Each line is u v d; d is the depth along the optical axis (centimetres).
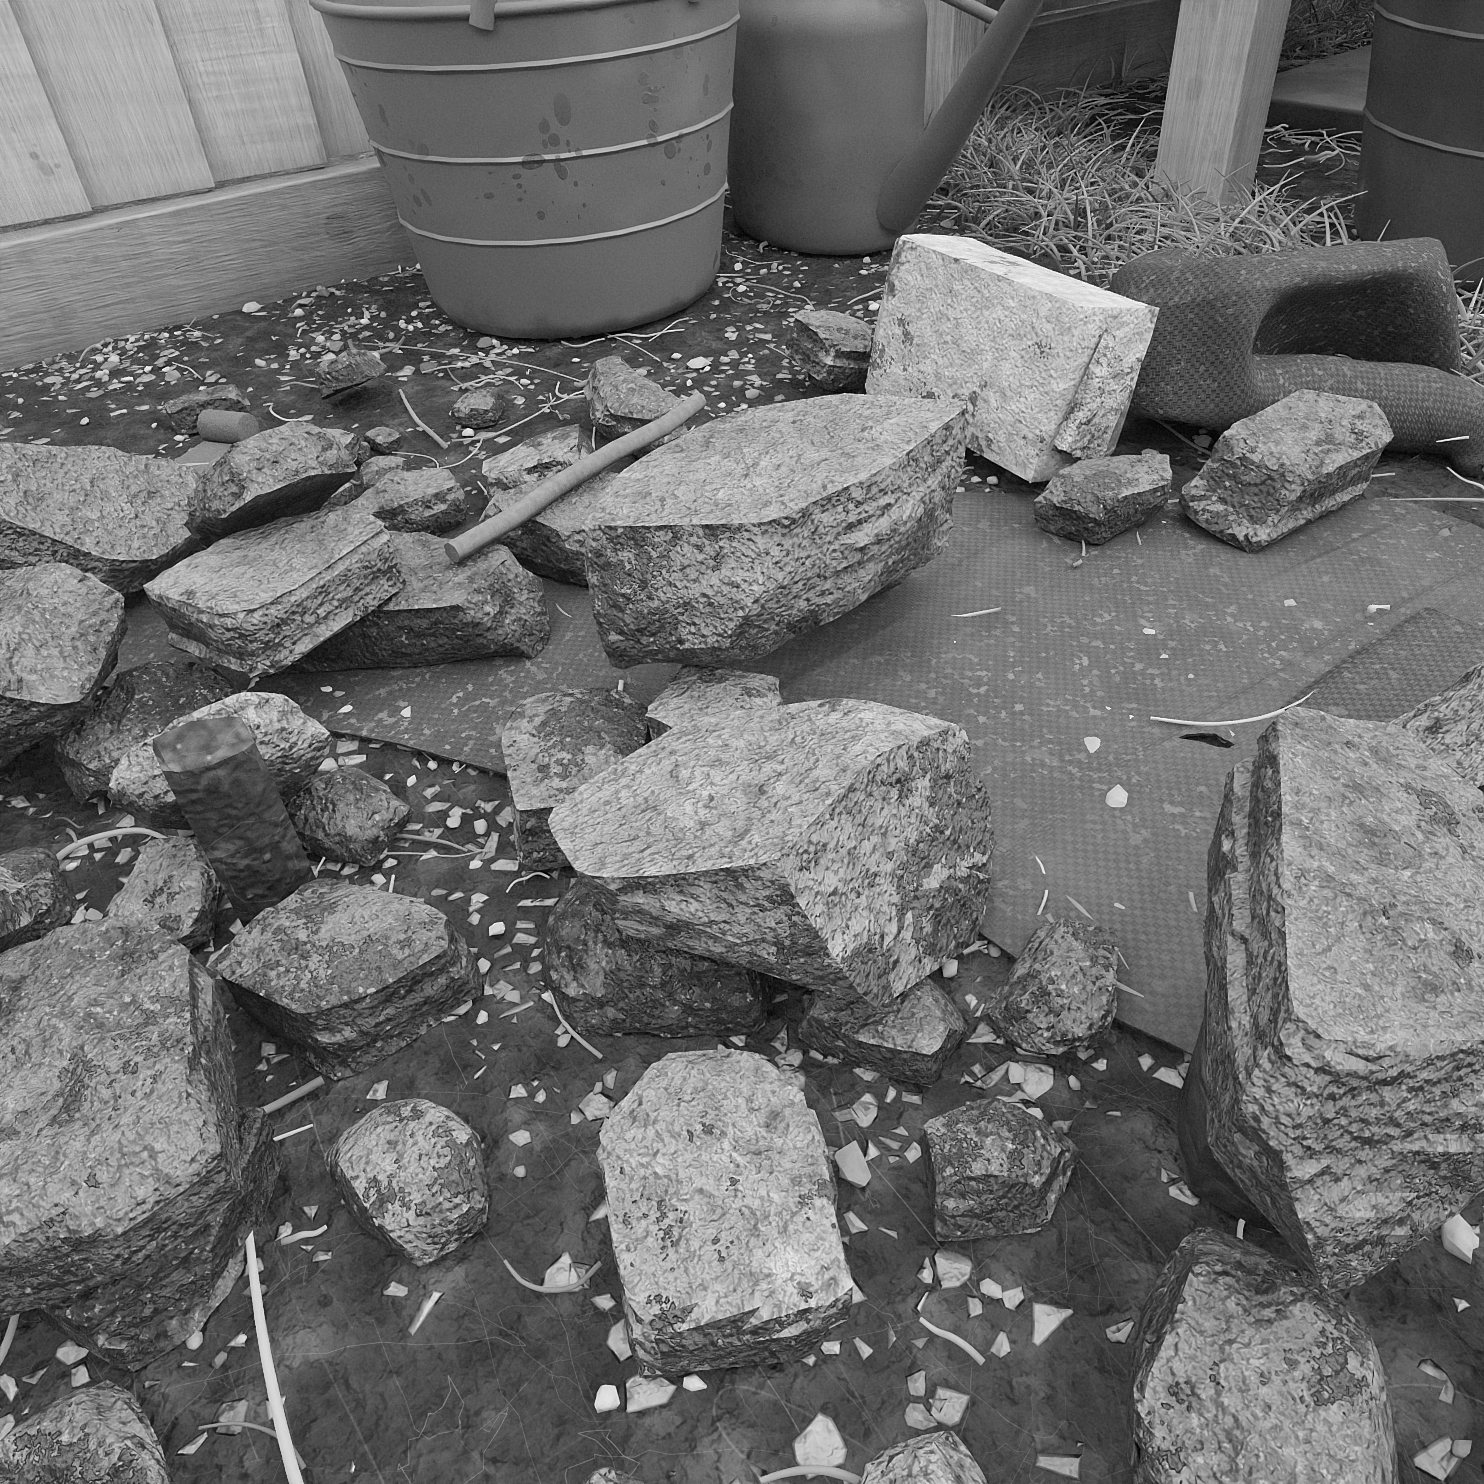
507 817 49.3
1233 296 63.7
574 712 48.5
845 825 36.0
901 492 48.0
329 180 100.2
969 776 41.9
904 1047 36.9
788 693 53.8
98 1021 33.8
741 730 41.4
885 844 37.5
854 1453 29.9
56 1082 32.5
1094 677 53.5
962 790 41.4
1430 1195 26.9
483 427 79.9
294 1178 36.8
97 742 49.7
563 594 61.7
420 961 39.2
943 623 57.5
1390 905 28.5
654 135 81.0
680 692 46.3
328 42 97.7
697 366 84.5
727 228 111.3
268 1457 30.5
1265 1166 26.5
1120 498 60.4
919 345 70.5
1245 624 55.9
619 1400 31.4
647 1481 29.8
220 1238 33.6
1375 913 28.2
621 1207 32.3
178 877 44.9
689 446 49.7
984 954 42.1
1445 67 80.1
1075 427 62.9
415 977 39.6
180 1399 31.8
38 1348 33.0
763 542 43.1
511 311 88.2
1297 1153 25.9
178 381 89.1
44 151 89.7
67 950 36.3
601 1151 33.6
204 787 39.9
